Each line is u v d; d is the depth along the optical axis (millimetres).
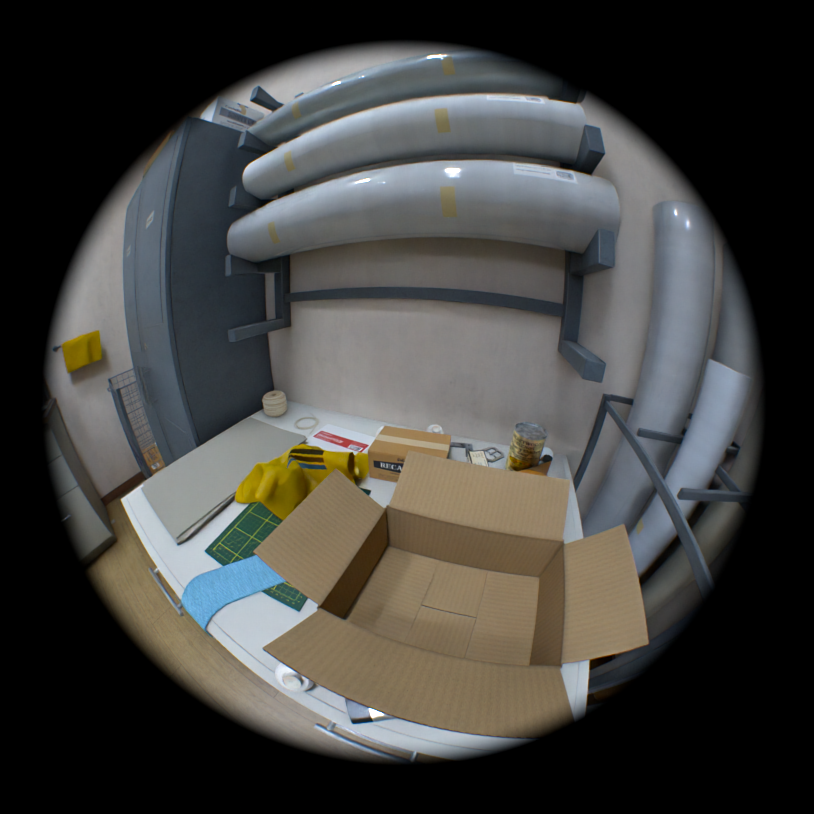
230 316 689
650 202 291
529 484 336
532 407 636
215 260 566
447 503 347
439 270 594
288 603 275
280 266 699
